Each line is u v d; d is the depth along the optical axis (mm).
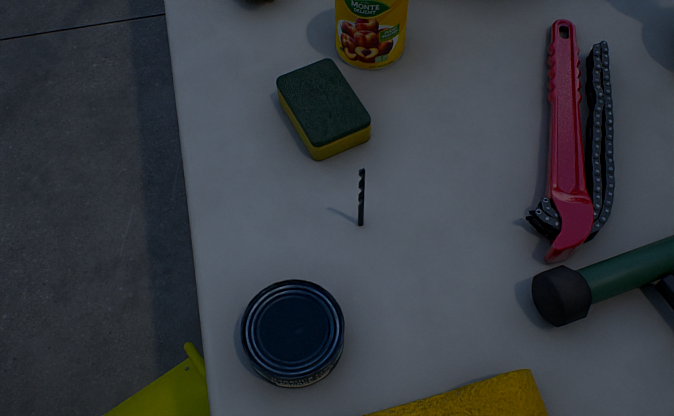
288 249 612
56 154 1578
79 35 1768
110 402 1284
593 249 605
